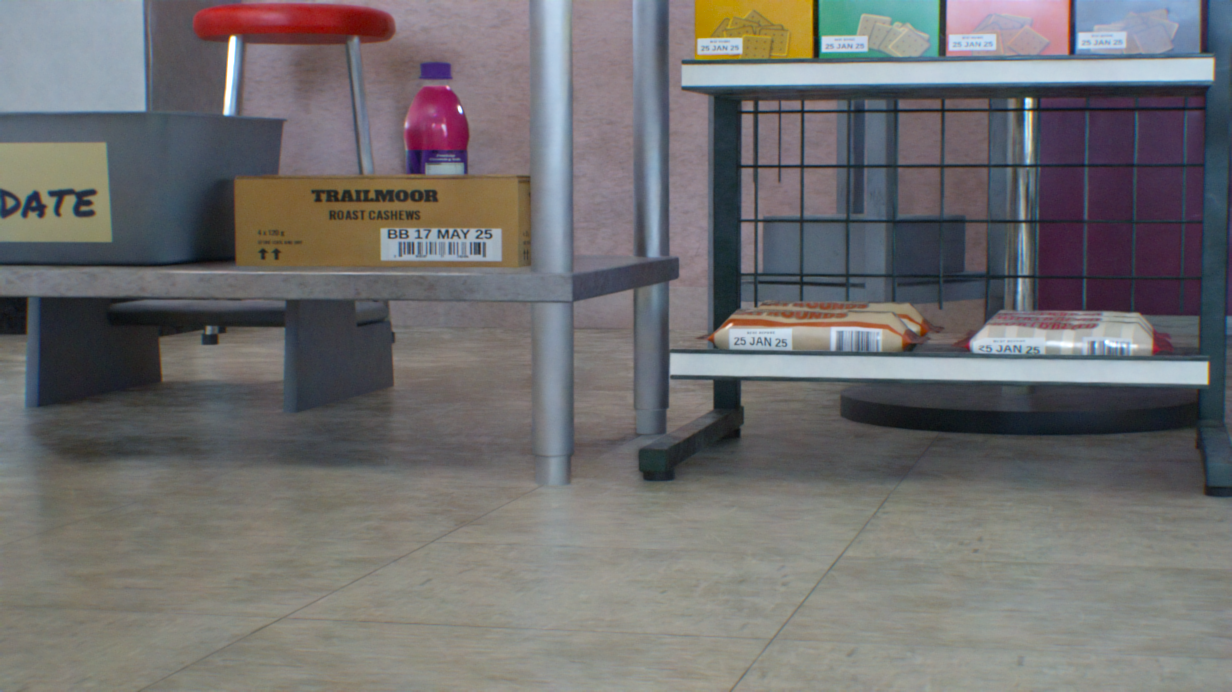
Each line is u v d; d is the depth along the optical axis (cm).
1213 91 221.0
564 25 195.6
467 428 244.9
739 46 202.8
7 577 153.7
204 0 400.6
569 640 132.4
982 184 391.0
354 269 205.6
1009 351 195.5
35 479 203.9
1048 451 223.5
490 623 137.5
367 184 211.5
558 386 198.3
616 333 394.8
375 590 148.6
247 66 418.3
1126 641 131.9
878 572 155.1
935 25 198.8
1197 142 355.7
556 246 197.0
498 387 293.0
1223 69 220.6
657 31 234.9
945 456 219.6
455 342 373.7
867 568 156.7
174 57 388.8
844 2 200.4
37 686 120.6
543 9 195.1
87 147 211.6
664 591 148.1
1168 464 213.2
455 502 188.9
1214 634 133.8
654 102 235.5
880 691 119.1
